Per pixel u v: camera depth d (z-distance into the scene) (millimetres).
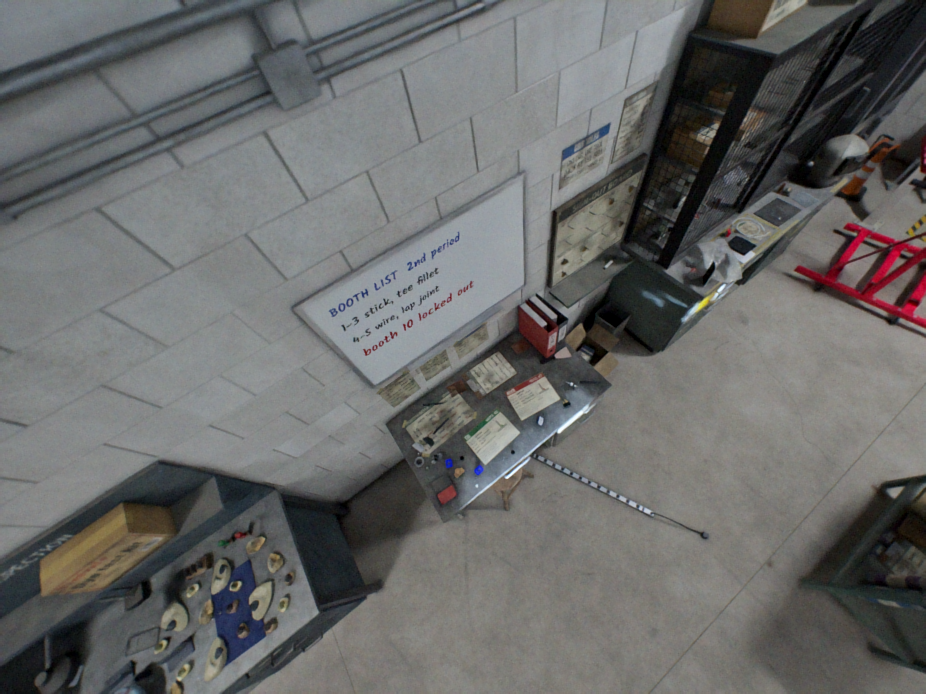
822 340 2890
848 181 2540
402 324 1652
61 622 1336
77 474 1178
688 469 2523
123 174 760
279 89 785
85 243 798
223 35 711
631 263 2578
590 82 1365
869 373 2705
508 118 1250
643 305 2736
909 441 2434
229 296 1079
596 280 2355
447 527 2533
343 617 2189
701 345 3007
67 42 609
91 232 792
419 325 1736
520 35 1076
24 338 848
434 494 1947
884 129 3773
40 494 1146
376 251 1295
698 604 2133
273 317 1222
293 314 1263
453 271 1615
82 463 1161
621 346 3101
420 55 949
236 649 1578
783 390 2723
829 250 3339
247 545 1785
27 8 566
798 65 1714
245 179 899
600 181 1838
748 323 3056
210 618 1645
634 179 1991
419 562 2442
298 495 2186
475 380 2274
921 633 1782
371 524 2611
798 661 1953
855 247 3164
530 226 1755
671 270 2335
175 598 1723
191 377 1188
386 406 2097
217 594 1702
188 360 1140
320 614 1744
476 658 2138
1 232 712
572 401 2120
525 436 2048
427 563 2432
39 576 1344
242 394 1372
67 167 706
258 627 1610
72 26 602
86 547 1262
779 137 2091
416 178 1192
